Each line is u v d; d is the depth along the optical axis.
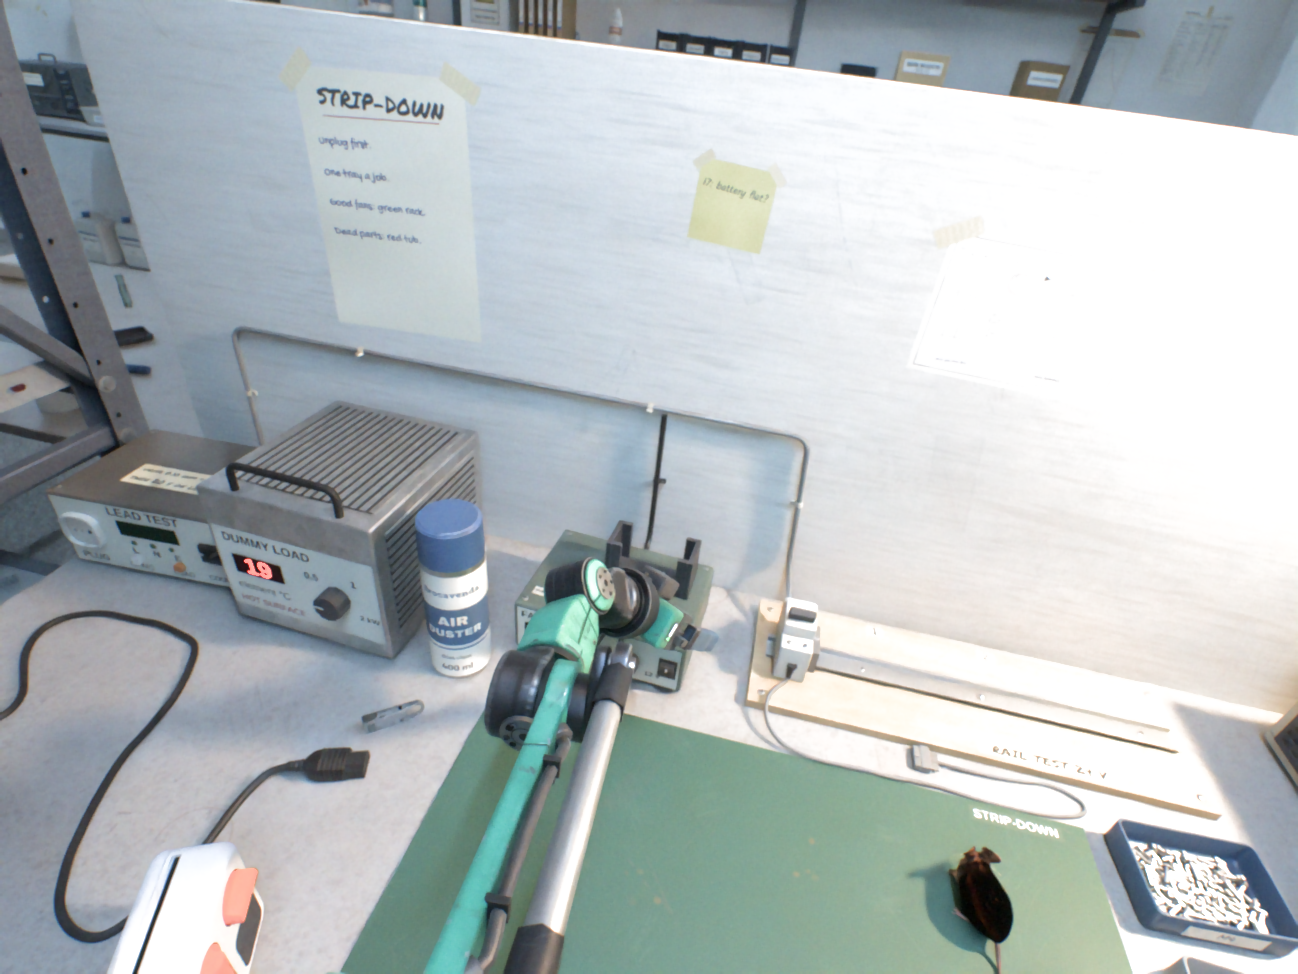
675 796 0.625
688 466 0.804
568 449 0.828
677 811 0.612
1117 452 0.682
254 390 0.886
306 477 0.671
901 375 0.689
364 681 0.698
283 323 0.819
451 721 0.669
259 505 0.633
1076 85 2.803
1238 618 0.753
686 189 0.637
